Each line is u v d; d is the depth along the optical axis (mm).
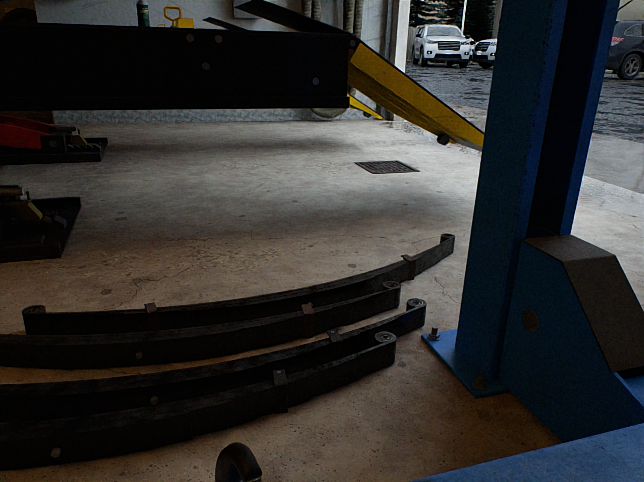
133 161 3210
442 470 930
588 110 985
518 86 983
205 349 1223
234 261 1790
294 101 1776
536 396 1035
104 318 1295
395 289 1472
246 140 4007
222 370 1083
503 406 1102
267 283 1633
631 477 664
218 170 3048
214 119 4905
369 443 988
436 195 2664
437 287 1640
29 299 1490
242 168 3113
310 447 974
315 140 4092
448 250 1875
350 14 4721
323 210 2369
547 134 1119
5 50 1497
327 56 1790
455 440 1002
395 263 1642
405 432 1019
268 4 1759
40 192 2515
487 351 1157
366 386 1153
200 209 2332
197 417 974
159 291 1561
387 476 913
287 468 924
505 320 1113
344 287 1481
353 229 2136
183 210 2311
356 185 2810
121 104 1612
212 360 1231
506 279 1073
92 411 1018
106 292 1545
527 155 979
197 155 3431
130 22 4407
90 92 1603
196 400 990
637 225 2290
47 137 3143
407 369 1218
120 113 4634
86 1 4256
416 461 948
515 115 998
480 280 1160
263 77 1749
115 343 1167
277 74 1759
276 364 1125
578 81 1024
